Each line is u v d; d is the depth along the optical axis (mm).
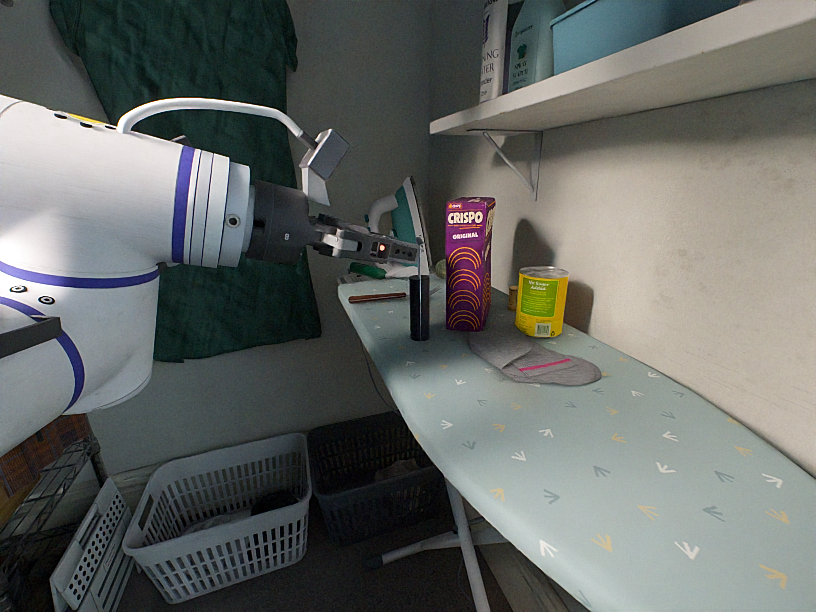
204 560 1079
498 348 536
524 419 401
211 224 297
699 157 453
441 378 484
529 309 593
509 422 396
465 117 592
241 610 1018
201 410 1227
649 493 307
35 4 838
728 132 422
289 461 1334
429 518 1270
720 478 322
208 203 292
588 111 498
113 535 1002
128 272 297
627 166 544
